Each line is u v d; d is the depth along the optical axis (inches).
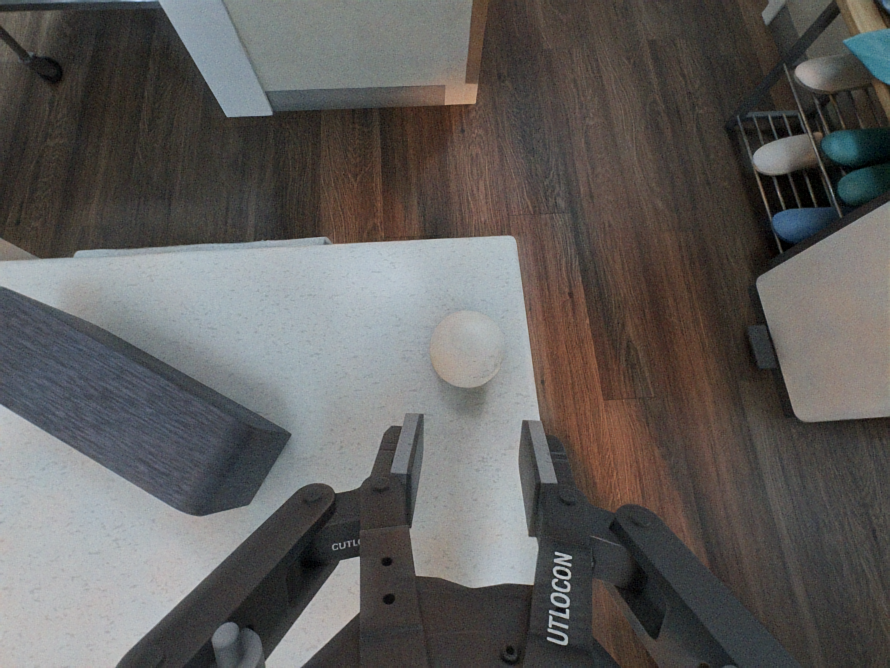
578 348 48.05
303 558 4.91
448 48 49.30
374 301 11.42
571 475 5.59
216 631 3.47
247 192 52.53
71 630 9.14
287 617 4.36
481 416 10.64
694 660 3.75
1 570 9.42
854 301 37.53
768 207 50.92
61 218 50.88
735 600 3.83
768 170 51.06
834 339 39.59
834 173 52.80
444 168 54.25
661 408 46.40
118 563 9.52
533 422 6.40
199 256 11.65
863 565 42.53
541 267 50.74
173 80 56.99
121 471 7.46
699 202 53.84
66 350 8.03
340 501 5.07
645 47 60.81
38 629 9.13
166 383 7.91
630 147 55.91
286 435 9.74
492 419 10.63
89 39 58.56
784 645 40.40
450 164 54.44
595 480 44.13
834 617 41.17
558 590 3.66
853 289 37.56
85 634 9.13
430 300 11.47
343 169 53.81
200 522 9.80
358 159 54.29
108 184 52.33
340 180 53.35
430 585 3.98
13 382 7.84
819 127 54.49
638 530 4.53
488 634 3.55
